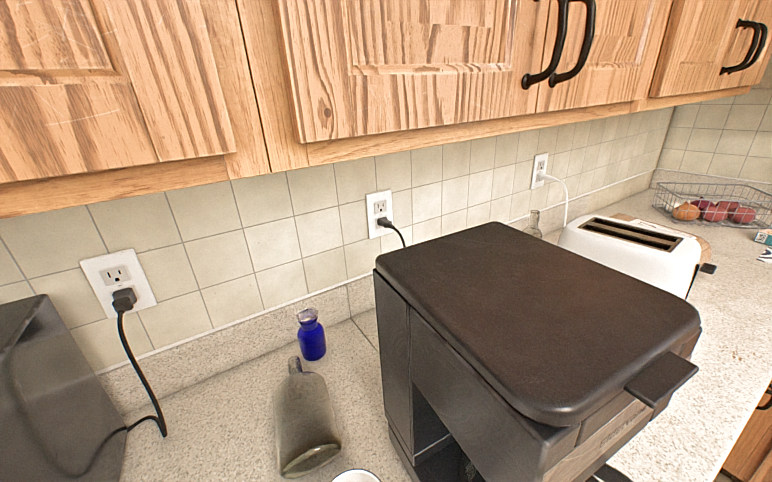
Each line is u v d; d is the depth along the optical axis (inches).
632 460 18.41
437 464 16.98
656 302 10.69
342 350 27.52
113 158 8.90
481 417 9.58
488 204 37.86
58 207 9.21
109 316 20.61
